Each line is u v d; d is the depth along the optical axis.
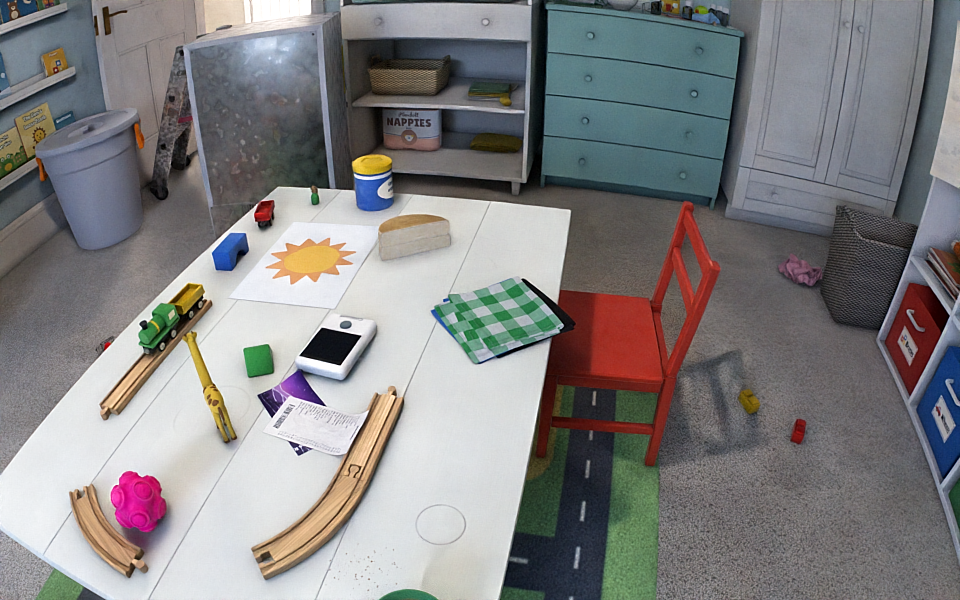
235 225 1.202
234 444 0.692
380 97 2.457
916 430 1.293
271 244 1.124
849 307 1.681
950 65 1.479
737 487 1.217
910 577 0.916
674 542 1.110
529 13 1.993
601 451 1.329
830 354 1.607
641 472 1.271
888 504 1.104
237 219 1.941
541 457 1.314
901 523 1.048
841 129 1.952
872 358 1.581
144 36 2.468
